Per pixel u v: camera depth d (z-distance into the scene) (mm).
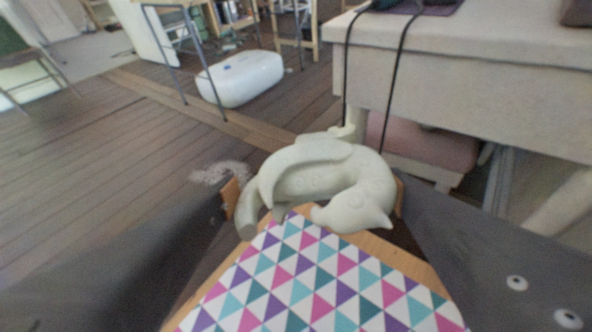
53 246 993
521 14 296
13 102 1831
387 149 636
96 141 1577
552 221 343
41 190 1266
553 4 313
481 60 276
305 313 239
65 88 2392
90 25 4483
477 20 296
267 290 259
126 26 2567
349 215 70
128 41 3642
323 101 1660
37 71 2223
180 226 62
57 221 1092
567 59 226
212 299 258
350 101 425
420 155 591
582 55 219
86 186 1253
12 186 1317
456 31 274
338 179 87
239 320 240
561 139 276
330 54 2328
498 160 982
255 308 247
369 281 255
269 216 331
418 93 343
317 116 1523
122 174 1295
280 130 1450
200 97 1911
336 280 259
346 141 101
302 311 240
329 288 254
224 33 2786
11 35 1774
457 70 296
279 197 97
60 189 1256
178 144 1452
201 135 1500
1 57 1724
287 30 3156
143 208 1097
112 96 2112
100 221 1066
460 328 217
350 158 86
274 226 317
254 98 1800
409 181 78
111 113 1855
